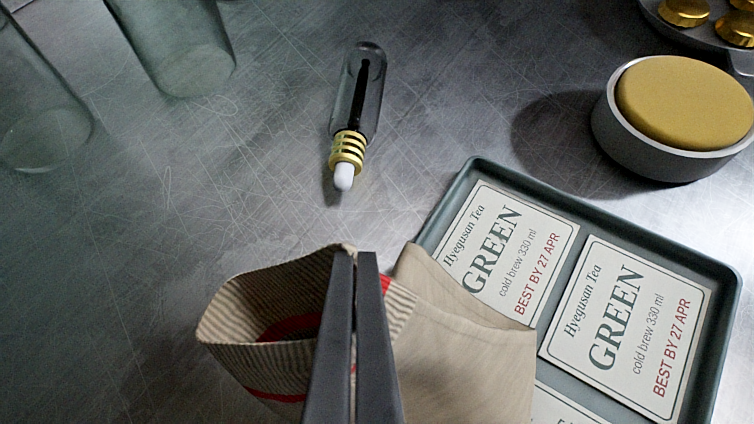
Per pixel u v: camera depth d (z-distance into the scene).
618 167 0.264
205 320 0.133
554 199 0.245
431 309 0.144
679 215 0.246
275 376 0.120
